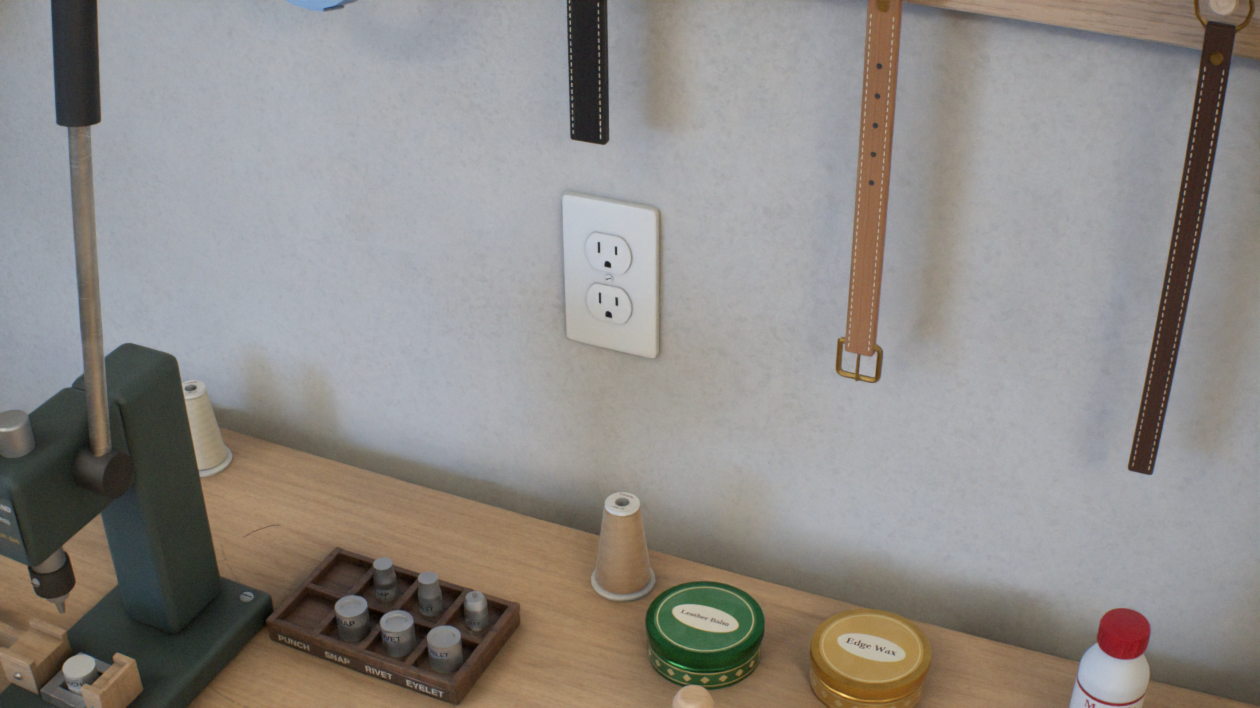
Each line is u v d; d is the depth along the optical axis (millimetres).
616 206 1006
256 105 1105
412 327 1144
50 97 1197
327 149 1096
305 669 993
